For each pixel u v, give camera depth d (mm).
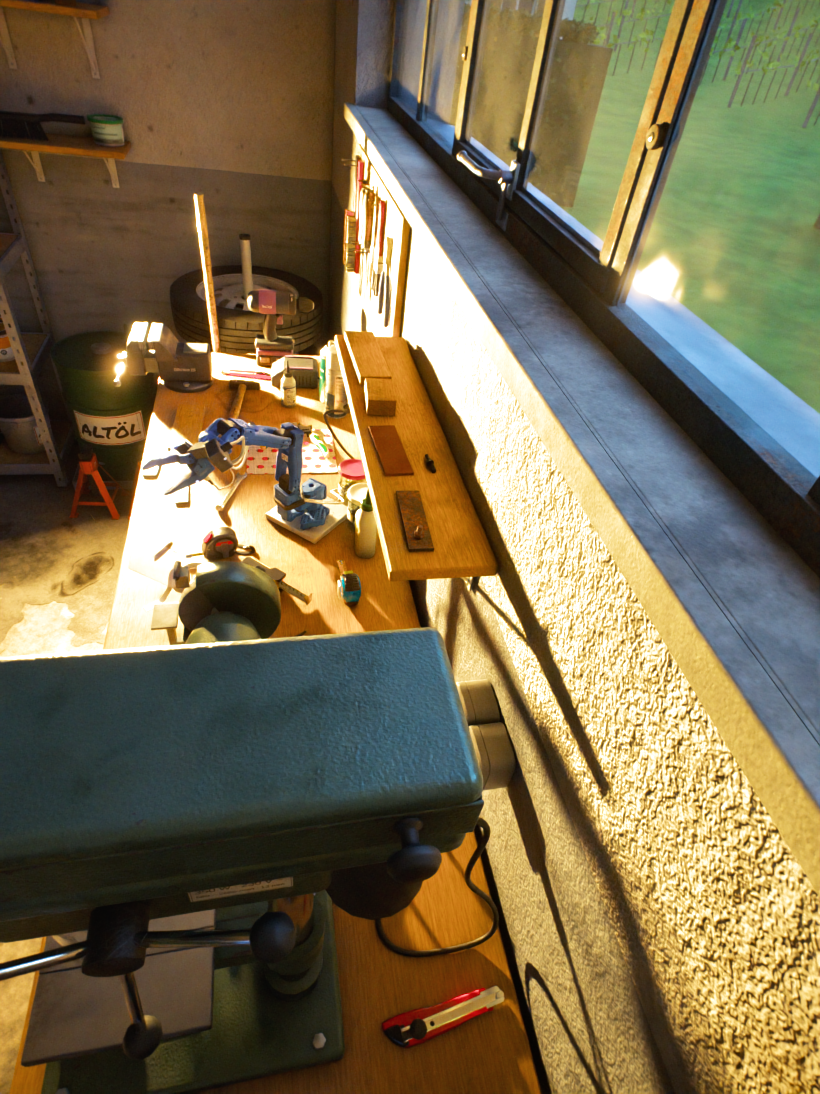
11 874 342
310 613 1268
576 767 648
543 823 742
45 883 357
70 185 2407
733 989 431
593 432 580
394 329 1387
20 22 2083
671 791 490
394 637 466
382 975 820
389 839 409
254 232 2640
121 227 2535
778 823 345
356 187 1732
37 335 2710
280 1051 726
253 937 389
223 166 2463
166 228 2568
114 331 2768
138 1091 686
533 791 767
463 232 1013
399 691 431
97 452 2760
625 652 546
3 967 390
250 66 2272
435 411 1145
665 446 576
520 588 779
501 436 826
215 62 2247
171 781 365
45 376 2877
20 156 2319
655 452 566
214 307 1933
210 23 2174
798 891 371
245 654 439
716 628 407
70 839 338
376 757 392
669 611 433
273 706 411
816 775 333
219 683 419
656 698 504
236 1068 711
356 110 1795
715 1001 451
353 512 1449
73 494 2808
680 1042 494
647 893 530
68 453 2889
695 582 439
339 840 395
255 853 384
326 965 795
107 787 358
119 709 395
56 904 379
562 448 580
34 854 335
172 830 349
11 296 2629
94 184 2420
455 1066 759
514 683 814
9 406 2784
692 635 410
